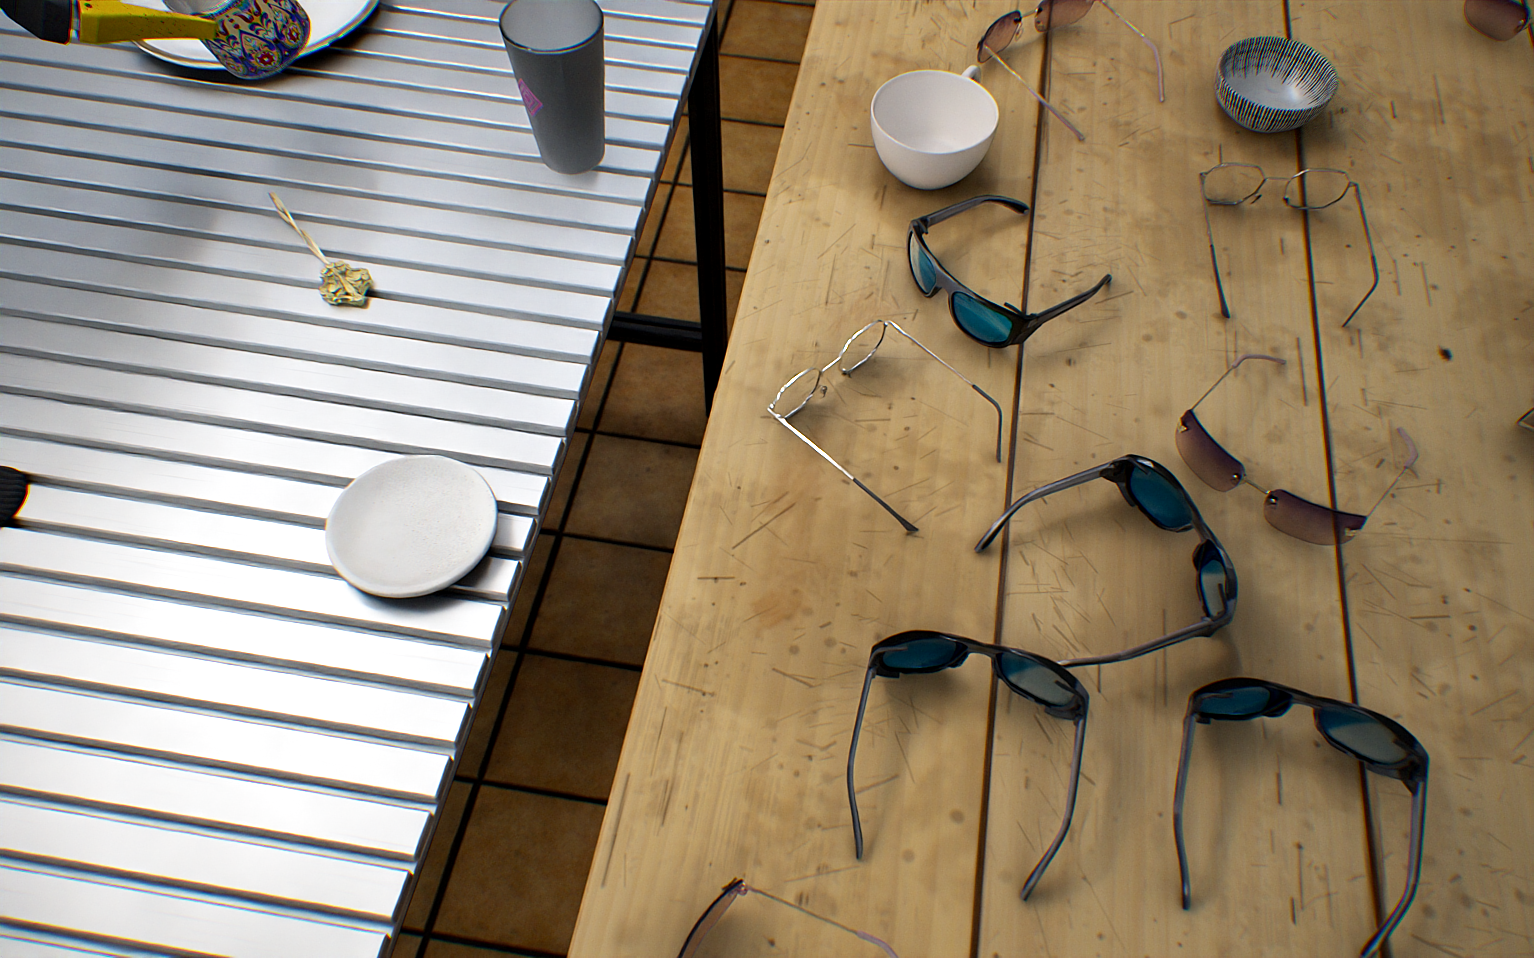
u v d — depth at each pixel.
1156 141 1.147
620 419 2.026
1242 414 0.964
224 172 1.169
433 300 1.082
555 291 1.086
